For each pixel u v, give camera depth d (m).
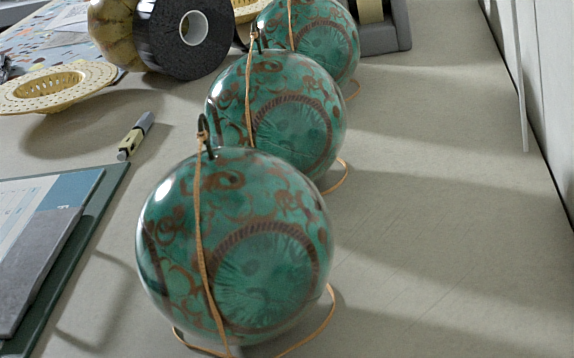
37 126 0.514
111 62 0.568
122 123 0.495
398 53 0.551
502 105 0.435
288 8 0.444
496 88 0.461
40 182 0.411
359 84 0.497
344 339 0.260
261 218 0.232
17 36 0.802
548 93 0.339
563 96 0.301
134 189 0.397
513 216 0.321
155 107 0.516
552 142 0.344
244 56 0.355
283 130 0.330
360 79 0.511
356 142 0.416
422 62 0.525
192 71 0.556
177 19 0.538
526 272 0.282
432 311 0.268
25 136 0.498
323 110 0.342
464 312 0.265
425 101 0.458
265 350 0.259
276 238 0.232
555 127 0.330
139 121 0.470
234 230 0.227
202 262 0.223
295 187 0.248
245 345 0.247
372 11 0.553
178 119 0.488
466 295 0.274
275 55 0.350
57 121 0.518
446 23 0.606
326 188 0.370
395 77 0.505
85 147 0.464
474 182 0.355
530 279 0.277
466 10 0.633
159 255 0.230
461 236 0.312
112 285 0.310
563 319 0.252
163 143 0.453
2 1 1.532
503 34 0.499
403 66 0.523
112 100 0.544
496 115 0.423
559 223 0.310
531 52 0.378
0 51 0.747
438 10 0.645
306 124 0.335
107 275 0.318
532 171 0.356
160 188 0.244
